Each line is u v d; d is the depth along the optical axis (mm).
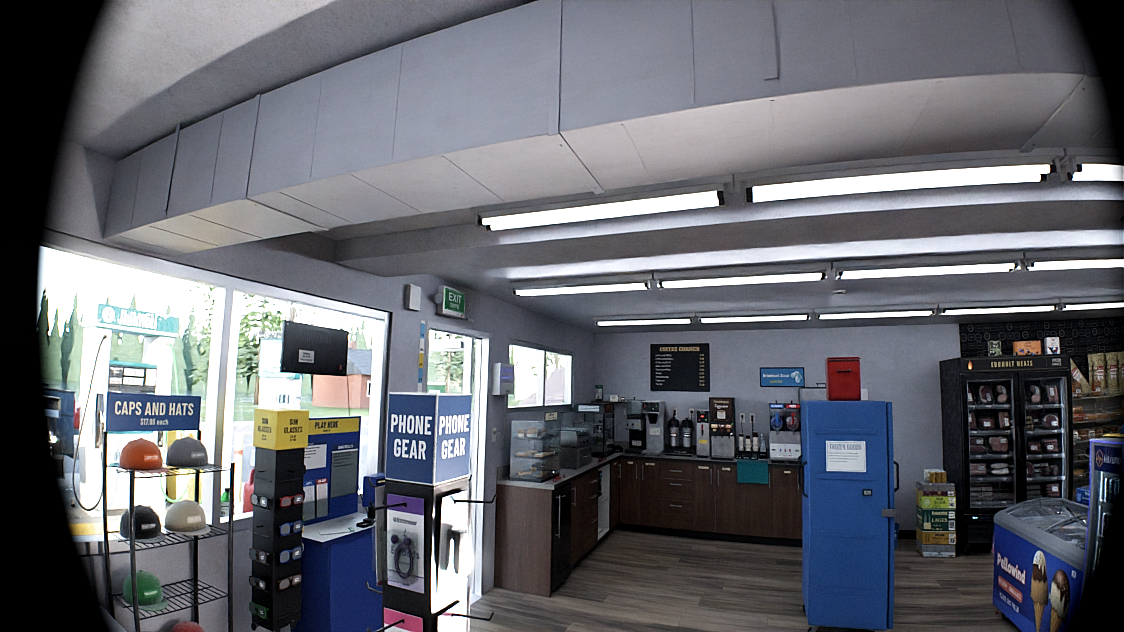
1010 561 3390
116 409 1767
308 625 2512
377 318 3422
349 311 3161
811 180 1932
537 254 2779
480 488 4620
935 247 2906
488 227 2461
